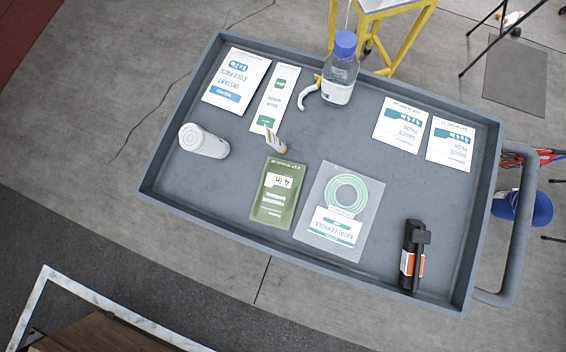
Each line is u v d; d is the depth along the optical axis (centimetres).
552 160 105.9
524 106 131.4
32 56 137.1
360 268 36.9
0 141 123.9
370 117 42.5
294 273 111.3
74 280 108.0
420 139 41.5
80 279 108.2
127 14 144.2
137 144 124.4
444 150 40.7
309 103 42.9
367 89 43.7
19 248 110.7
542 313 107.2
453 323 106.4
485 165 39.4
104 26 142.1
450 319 106.8
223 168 40.2
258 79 42.9
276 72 43.6
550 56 140.4
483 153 41.0
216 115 42.3
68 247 111.6
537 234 115.9
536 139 127.6
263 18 143.2
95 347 87.1
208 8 145.0
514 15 139.5
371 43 124.8
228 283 109.7
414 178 40.2
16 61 133.8
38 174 119.9
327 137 41.6
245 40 42.6
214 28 141.4
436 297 35.8
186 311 106.4
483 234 34.8
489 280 110.9
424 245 37.7
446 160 40.6
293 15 143.8
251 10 144.6
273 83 42.4
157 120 127.6
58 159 122.0
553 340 104.3
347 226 35.6
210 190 39.3
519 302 108.4
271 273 111.1
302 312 107.3
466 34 142.2
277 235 37.9
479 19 145.6
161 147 38.2
